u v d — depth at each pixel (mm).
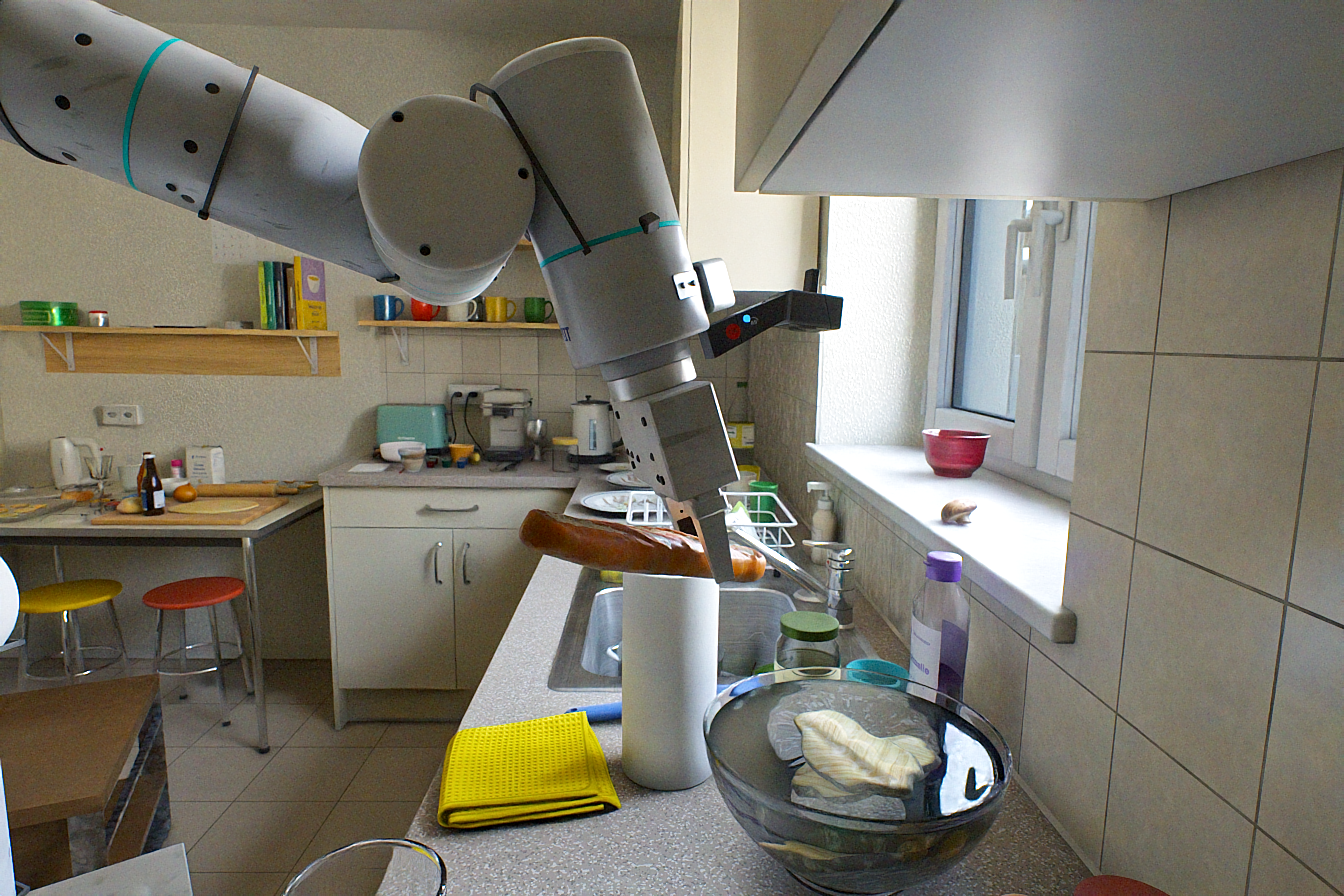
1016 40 291
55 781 1562
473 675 2629
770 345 2533
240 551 3145
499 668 1062
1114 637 650
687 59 1761
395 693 2699
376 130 428
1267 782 488
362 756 2483
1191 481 560
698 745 785
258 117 493
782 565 1202
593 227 467
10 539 2397
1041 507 1166
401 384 3056
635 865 671
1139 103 364
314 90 2898
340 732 2630
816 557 1574
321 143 511
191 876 1926
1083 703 695
